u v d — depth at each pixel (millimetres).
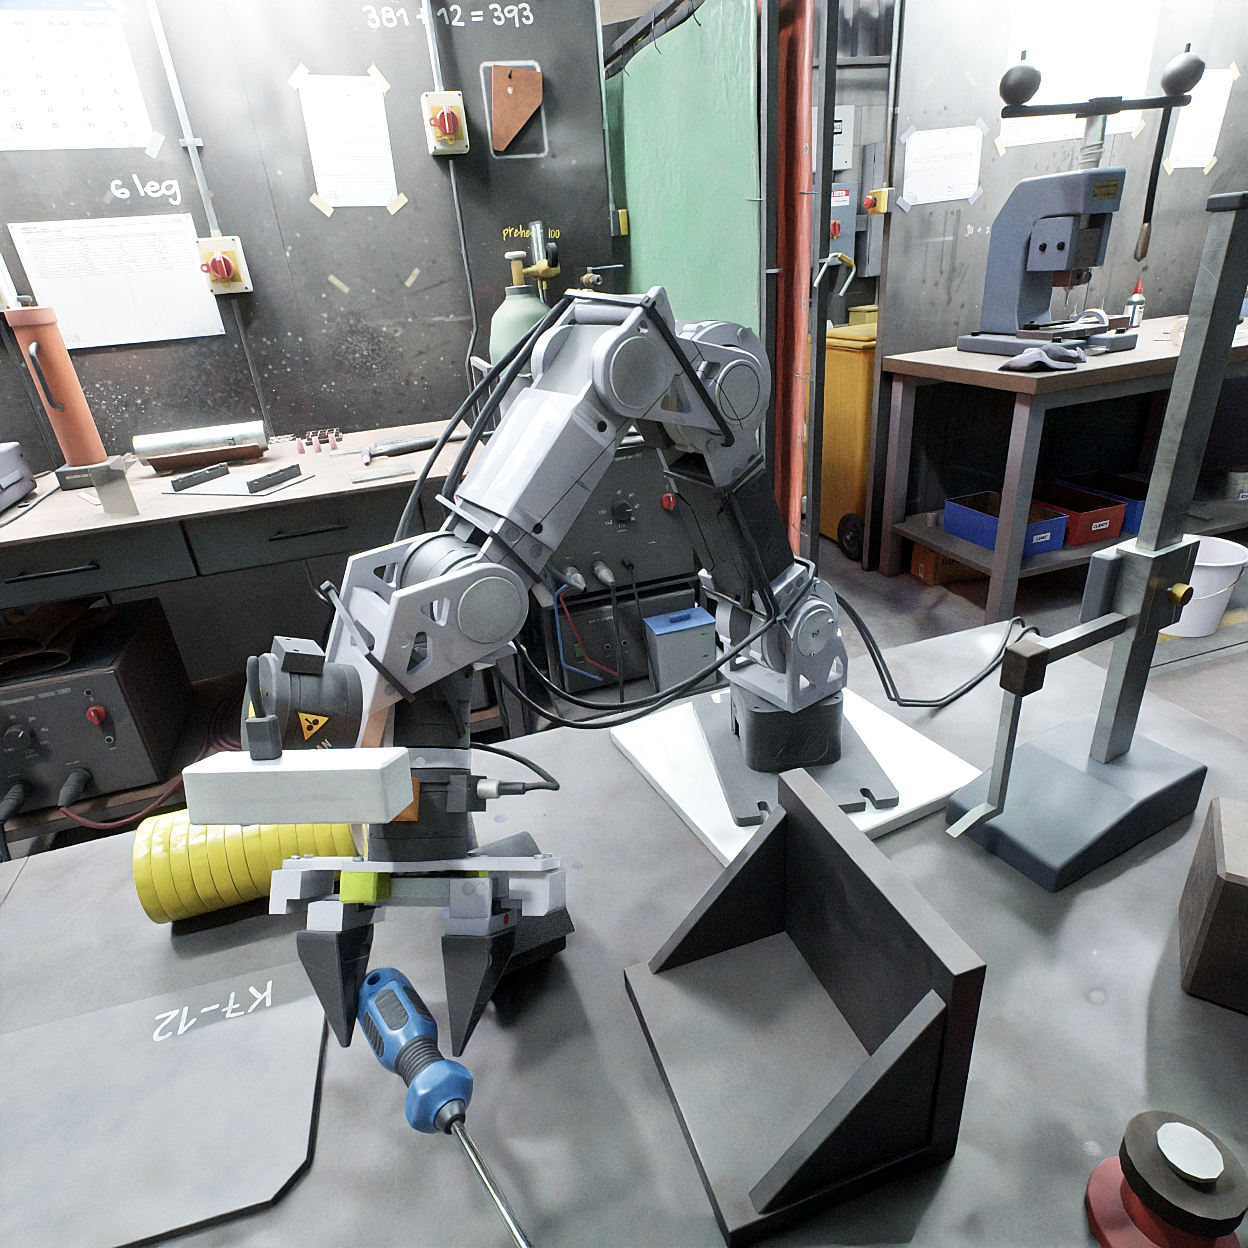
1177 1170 314
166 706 2049
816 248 1602
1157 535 492
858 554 3272
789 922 476
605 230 2382
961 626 2700
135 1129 417
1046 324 2506
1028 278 2589
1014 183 2729
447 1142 402
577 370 428
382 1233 367
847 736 658
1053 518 2677
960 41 2485
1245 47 2795
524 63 2151
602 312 437
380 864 410
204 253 2041
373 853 418
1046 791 558
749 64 1581
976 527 2757
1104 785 548
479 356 2414
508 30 2112
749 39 1564
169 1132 414
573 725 501
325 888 449
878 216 5393
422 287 2291
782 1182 345
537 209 2302
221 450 1981
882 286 2752
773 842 452
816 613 565
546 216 2317
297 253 2163
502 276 2343
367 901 409
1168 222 2983
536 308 2157
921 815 590
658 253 2228
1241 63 2815
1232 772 613
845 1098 341
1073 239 2380
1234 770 615
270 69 1992
